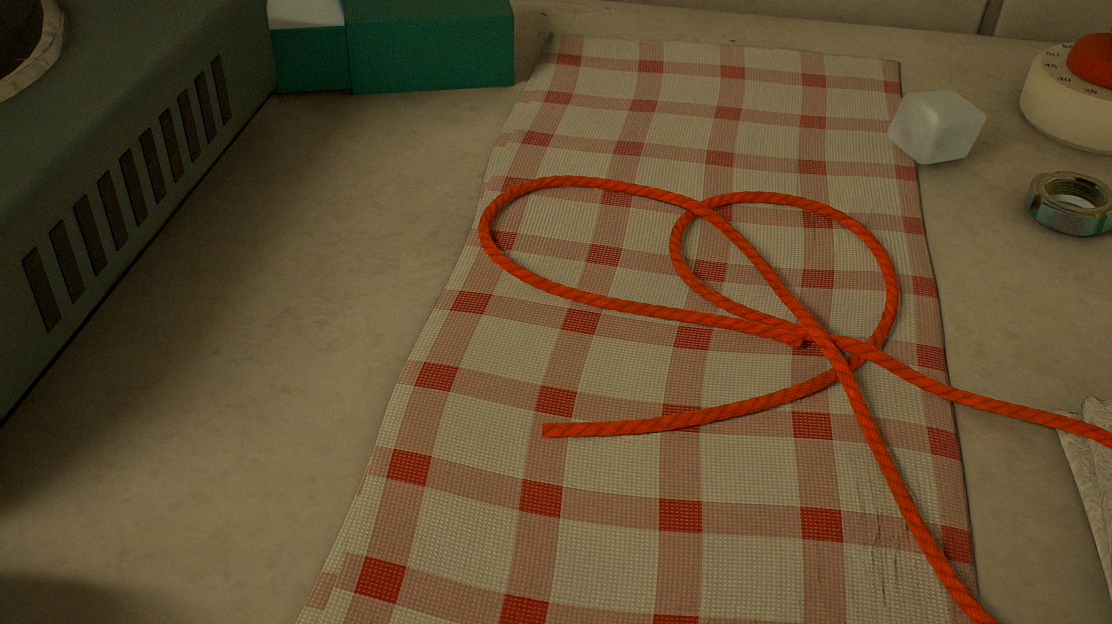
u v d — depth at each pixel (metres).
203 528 0.337
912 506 0.339
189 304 0.423
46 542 0.332
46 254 0.357
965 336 0.417
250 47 0.490
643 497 0.347
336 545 0.331
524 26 0.628
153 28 0.442
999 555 0.335
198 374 0.392
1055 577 0.329
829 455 0.363
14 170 0.356
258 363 0.397
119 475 0.354
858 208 0.481
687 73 0.579
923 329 0.417
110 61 0.418
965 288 0.441
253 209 0.476
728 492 0.349
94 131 0.380
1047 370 0.402
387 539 0.330
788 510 0.344
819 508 0.345
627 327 0.413
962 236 0.470
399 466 0.354
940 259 0.456
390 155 0.513
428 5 0.551
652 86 0.567
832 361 0.387
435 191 0.490
